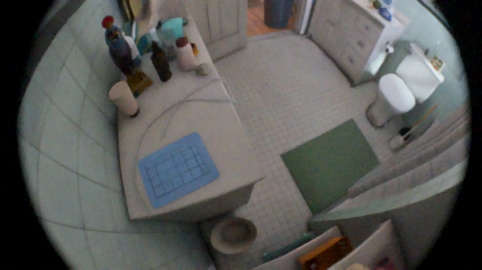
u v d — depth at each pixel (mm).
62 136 217
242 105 1526
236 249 825
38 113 151
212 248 976
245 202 900
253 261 935
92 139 332
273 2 1818
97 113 386
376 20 1051
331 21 1563
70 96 266
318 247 616
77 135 272
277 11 1916
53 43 190
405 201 331
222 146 438
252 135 1390
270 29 2141
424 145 502
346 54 1580
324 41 1814
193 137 445
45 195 124
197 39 658
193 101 504
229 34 1652
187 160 415
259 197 1160
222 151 432
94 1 379
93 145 329
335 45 1682
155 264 352
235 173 406
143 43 581
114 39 337
